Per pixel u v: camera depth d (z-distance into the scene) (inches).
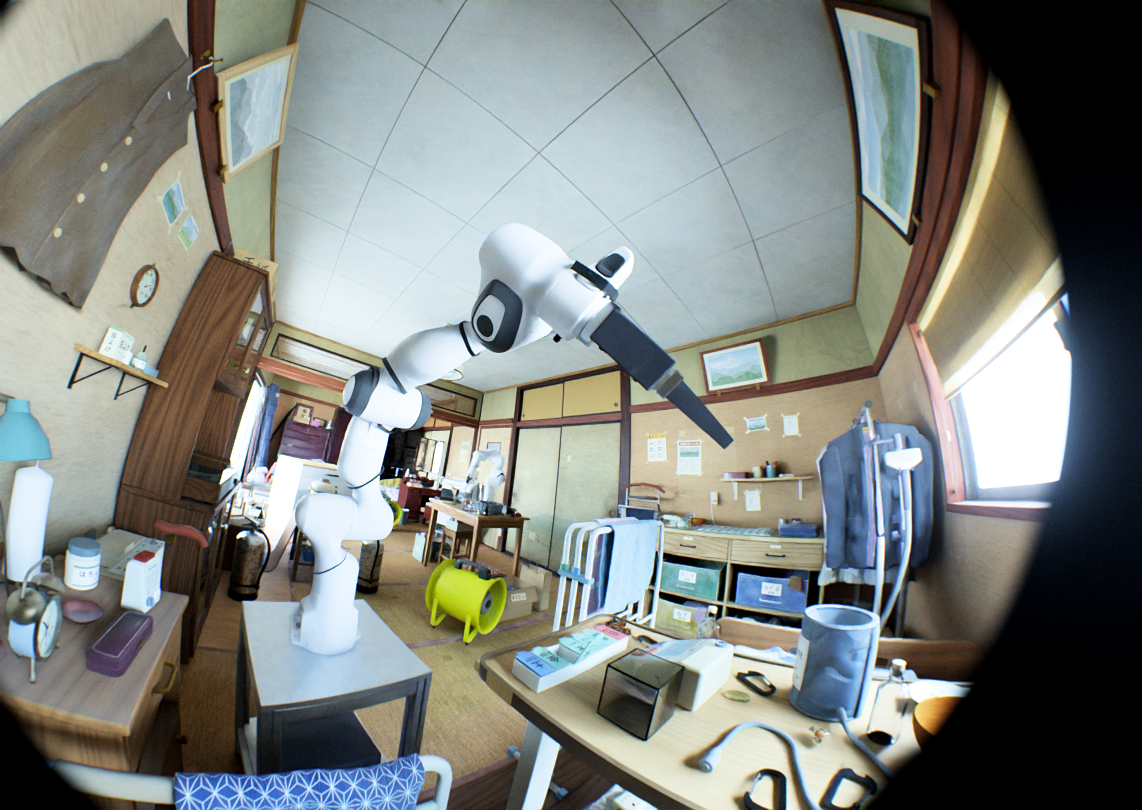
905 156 14.16
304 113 42.28
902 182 16.68
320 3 25.39
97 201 12.85
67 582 9.65
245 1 16.74
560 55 31.23
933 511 19.81
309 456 209.24
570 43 29.41
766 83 25.16
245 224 53.27
